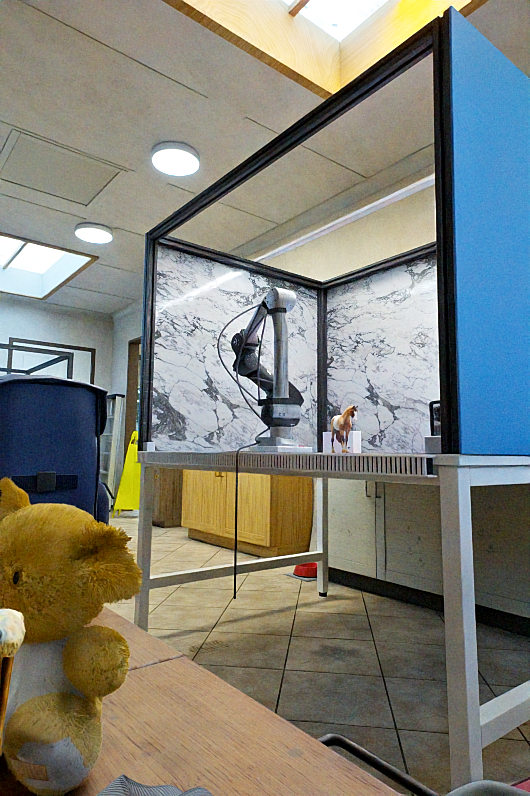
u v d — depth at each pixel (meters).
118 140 3.087
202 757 0.453
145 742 0.476
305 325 2.798
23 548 0.423
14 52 2.438
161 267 2.283
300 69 2.515
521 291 1.211
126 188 3.640
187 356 2.327
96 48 2.401
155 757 0.453
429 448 1.064
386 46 2.455
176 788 0.395
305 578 3.006
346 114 2.828
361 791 0.412
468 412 1.030
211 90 2.655
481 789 0.331
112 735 0.487
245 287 2.564
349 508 2.841
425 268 2.374
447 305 1.065
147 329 2.173
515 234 1.214
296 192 3.662
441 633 2.142
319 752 0.463
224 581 2.943
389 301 2.521
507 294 1.168
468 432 1.024
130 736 0.485
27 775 0.389
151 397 2.158
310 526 3.696
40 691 0.427
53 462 0.853
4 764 0.444
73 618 0.428
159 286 2.269
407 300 2.438
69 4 2.176
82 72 2.550
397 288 2.489
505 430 1.114
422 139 3.045
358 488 2.801
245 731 0.495
